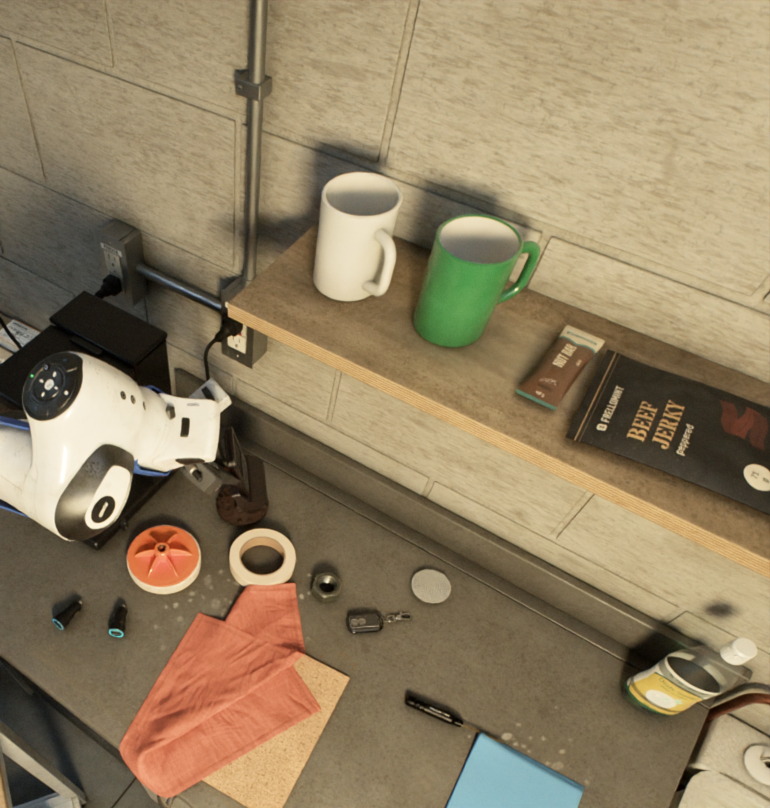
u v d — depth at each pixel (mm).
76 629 1023
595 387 611
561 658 977
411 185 693
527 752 910
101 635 1017
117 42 785
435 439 939
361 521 1107
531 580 1005
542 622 1006
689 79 499
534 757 907
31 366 885
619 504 574
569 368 614
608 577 928
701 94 501
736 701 904
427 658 983
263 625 1013
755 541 534
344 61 643
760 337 595
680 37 486
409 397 634
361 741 924
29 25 847
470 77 587
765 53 465
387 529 1100
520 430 598
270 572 1063
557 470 589
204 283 999
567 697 947
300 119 714
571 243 638
